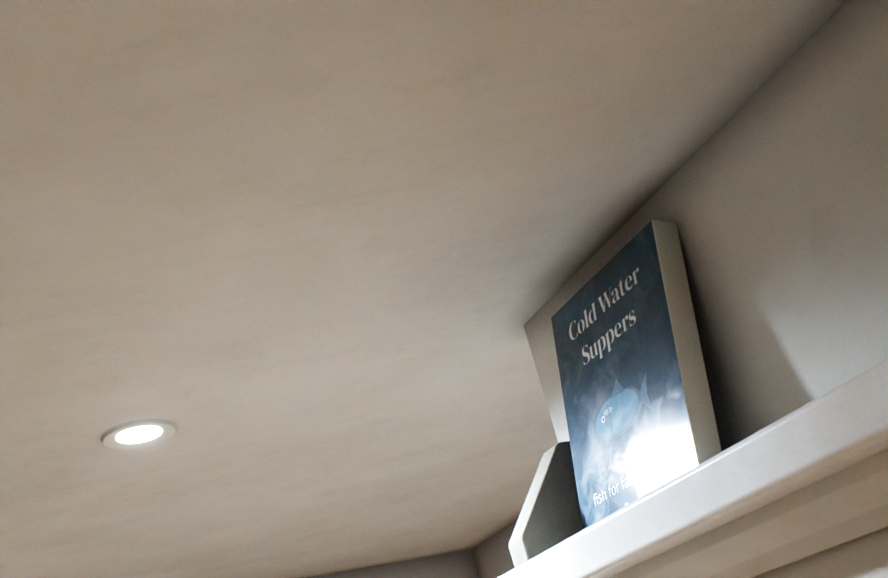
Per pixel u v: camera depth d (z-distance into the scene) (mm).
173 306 946
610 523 850
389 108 740
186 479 1445
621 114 822
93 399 1103
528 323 1192
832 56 767
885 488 655
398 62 693
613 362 987
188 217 811
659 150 891
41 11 576
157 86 658
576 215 969
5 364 975
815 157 793
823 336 809
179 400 1164
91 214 775
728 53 778
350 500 1780
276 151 756
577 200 942
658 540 797
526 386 1420
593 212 972
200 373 1106
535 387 1434
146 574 1935
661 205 959
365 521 1960
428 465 1687
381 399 1326
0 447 1167
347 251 927
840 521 698
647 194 964
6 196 728
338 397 1280
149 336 992
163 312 953
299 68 674
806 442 649
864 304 770
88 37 603
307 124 734
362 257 945
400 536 2171
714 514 737
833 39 764
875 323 763
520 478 1934
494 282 1068
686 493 759
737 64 795
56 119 664
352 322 1076
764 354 867
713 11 724
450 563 2486
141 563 1844
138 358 1033
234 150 742
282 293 975
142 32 610
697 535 802
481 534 2370
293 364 1145
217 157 745
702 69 789
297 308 1013
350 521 1930
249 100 693
